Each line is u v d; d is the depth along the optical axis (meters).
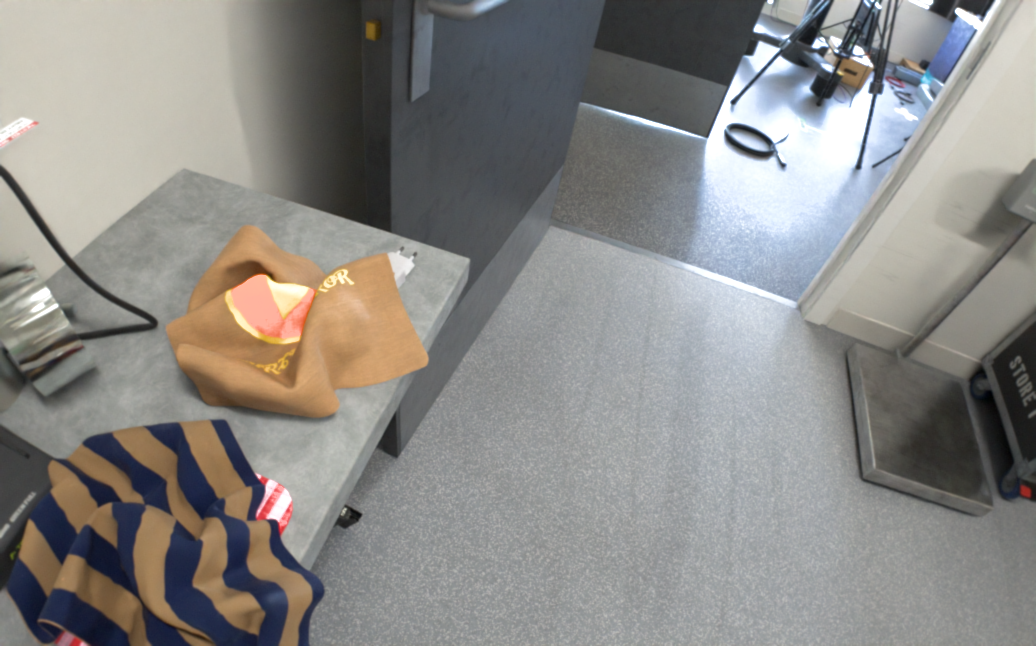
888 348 1.879
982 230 1.472
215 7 0.624
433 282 0.607
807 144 2.940
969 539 1.398
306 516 0.416
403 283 0.599
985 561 1.354
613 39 2.462
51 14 0.421
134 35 0.525
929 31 4.461
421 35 0.617
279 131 0.865
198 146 0.695
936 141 1.340
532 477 1.343
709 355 1.714
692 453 1.462
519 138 1.182
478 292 1.395
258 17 0.709
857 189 2.693
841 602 1.232
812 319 1.897
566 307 1.750
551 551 1.227
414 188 0.794
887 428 1.527
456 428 1.400
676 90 2.568
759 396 1.635
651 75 2.544
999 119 1.247
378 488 1.259
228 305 0.486
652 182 2.340
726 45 2.355
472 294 1.348
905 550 1.350
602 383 1.572
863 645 1.164
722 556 1.277
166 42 0.573
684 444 1.478
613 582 1.199
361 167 1.211
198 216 0.618
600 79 2.618
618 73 2.575
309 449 0.454
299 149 0.943
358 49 1.008
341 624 1.049
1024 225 1.329
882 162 2.892
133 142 0.583
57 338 0.386
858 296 1.785
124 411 0.442
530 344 1.624
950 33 3.944
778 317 1.893
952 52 3.864
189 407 0.458
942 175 1.409
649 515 1.323
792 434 1.558
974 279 1.500
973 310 1.666
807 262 2.153
